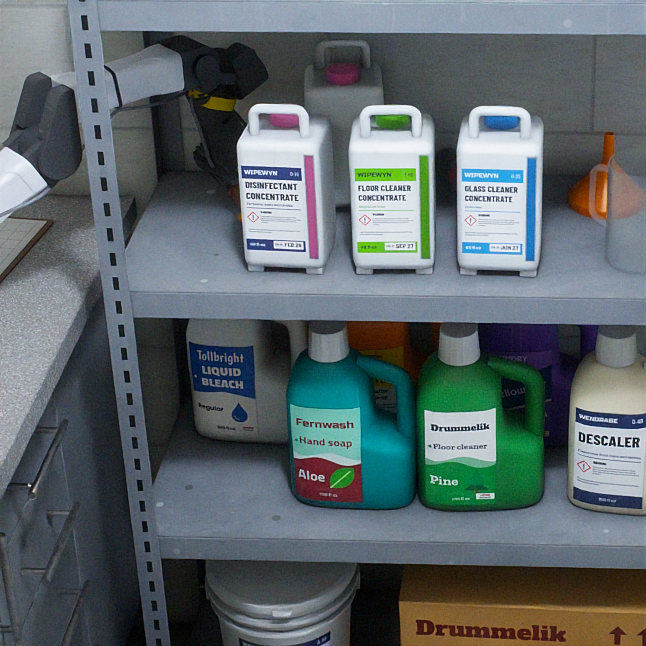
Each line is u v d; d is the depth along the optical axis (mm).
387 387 2551
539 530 2408
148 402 2775
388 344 2518
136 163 2565
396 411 2573
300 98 2500
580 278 2232
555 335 2518
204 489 2507
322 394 2366
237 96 2363
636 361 2369
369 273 2245
